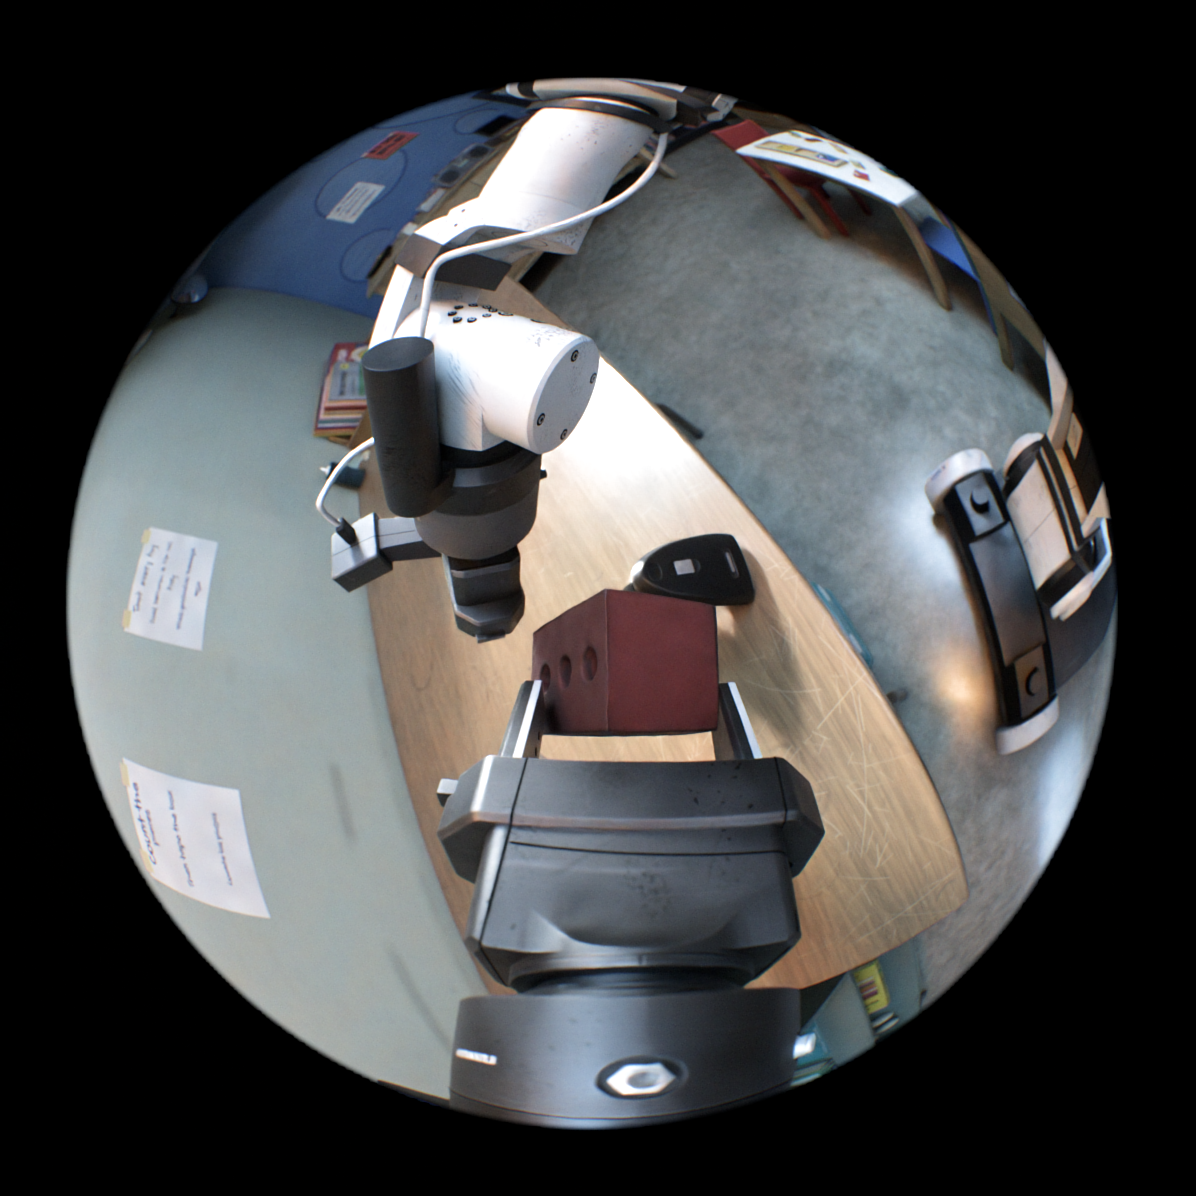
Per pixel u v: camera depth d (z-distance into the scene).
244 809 0.507
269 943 0.361
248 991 0.200
